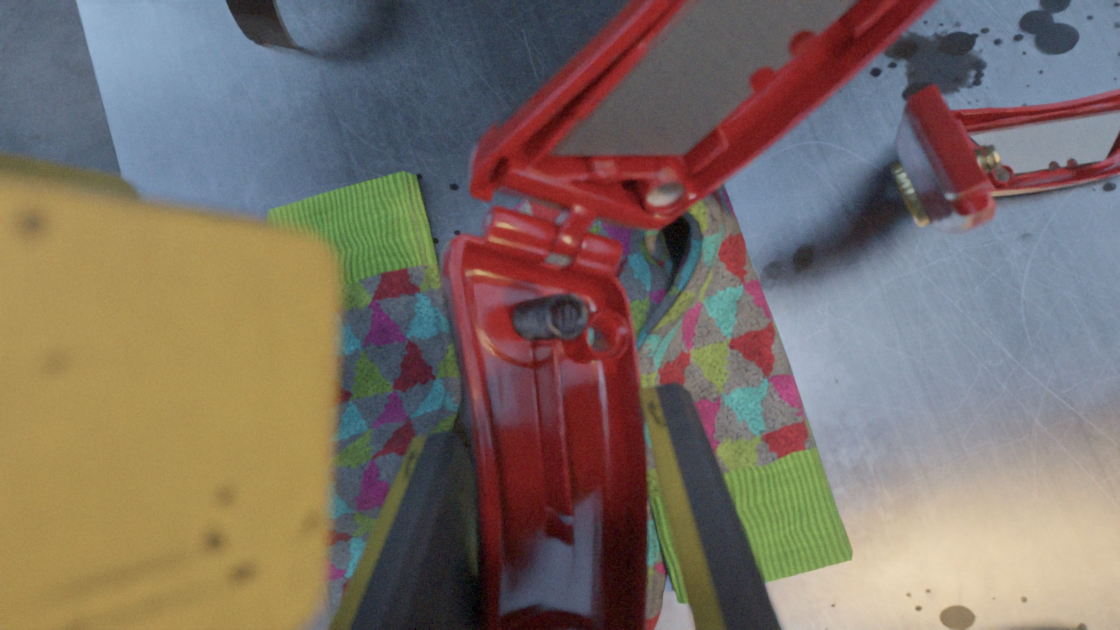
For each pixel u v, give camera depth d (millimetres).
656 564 218
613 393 113
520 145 92
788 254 234
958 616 214
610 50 74
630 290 228
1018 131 222
